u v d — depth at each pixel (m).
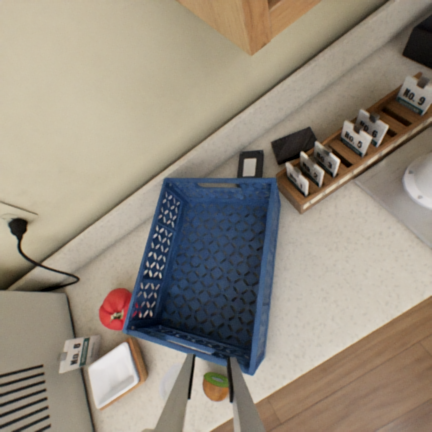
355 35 0.520
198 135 0.569
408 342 1.045
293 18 0.165
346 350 1.109
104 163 0.497
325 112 0.584
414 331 1.051
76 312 0.629
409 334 1.053
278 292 0.475
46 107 0.367
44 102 0.361
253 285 0.497
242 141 0.603
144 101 0.438
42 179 0.455
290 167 0.443
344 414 1.033
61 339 0.559
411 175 0.448
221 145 0.575
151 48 0.378
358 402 1.031
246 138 0.602
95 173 0.505
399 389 1.002
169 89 0.445
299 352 0.428
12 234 0.474
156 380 0.496
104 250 0.667
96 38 0.334
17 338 0.479
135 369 0.475
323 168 0.480
